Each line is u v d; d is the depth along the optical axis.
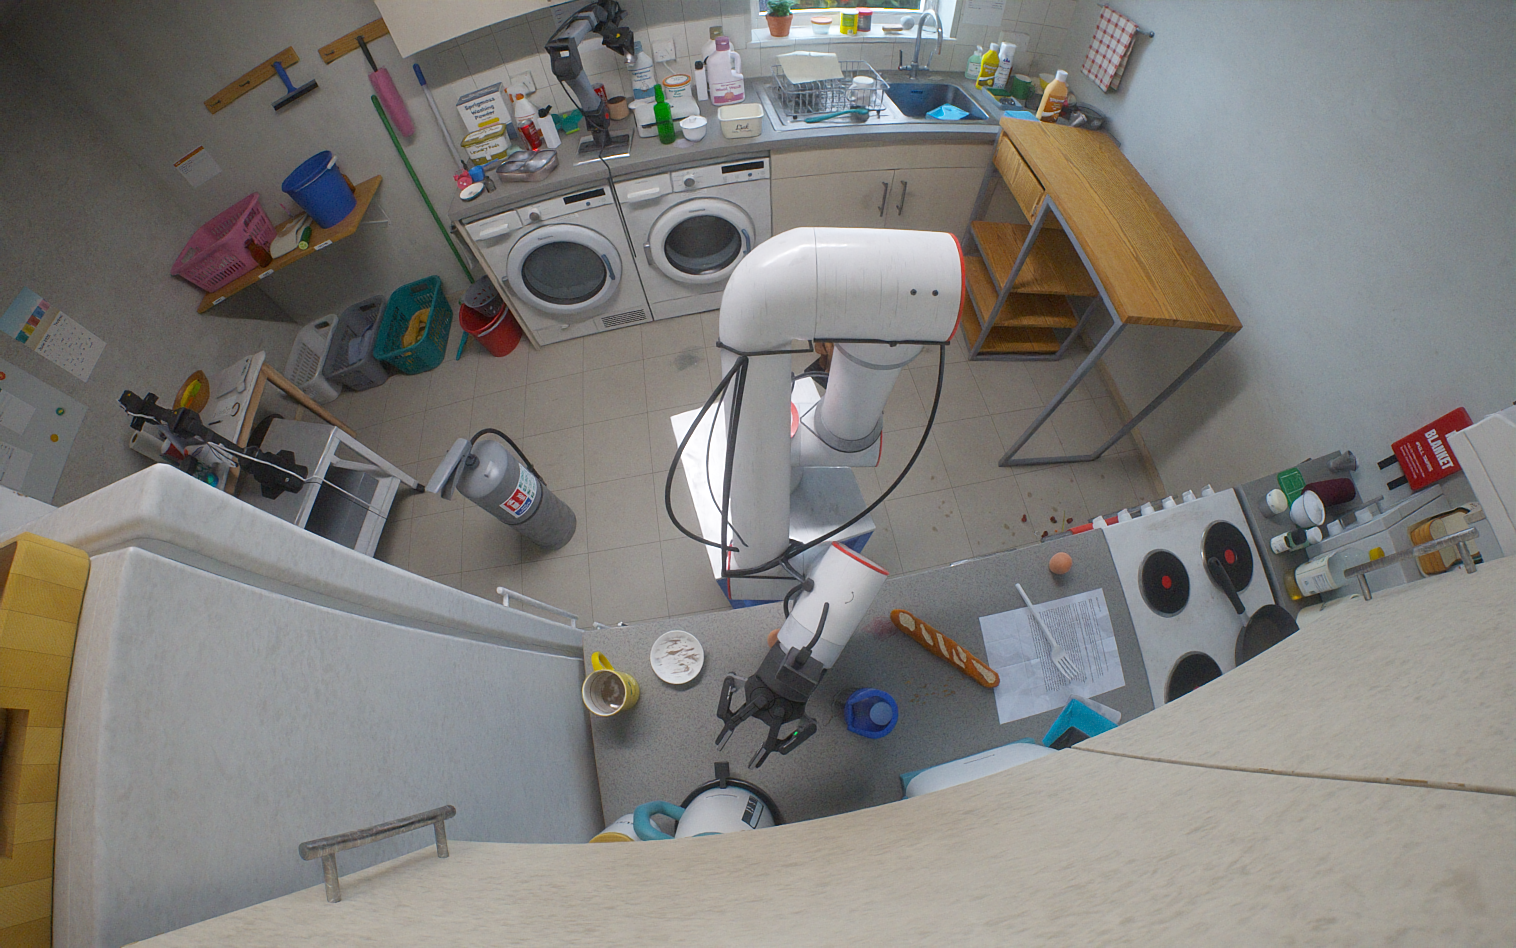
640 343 2.324
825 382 2.141
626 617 1.817
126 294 1.162
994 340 2.143
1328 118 0.675
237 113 1.183
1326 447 0.985
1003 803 0.285
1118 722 0.757
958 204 1.891
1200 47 0.968
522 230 1.710
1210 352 1.176
